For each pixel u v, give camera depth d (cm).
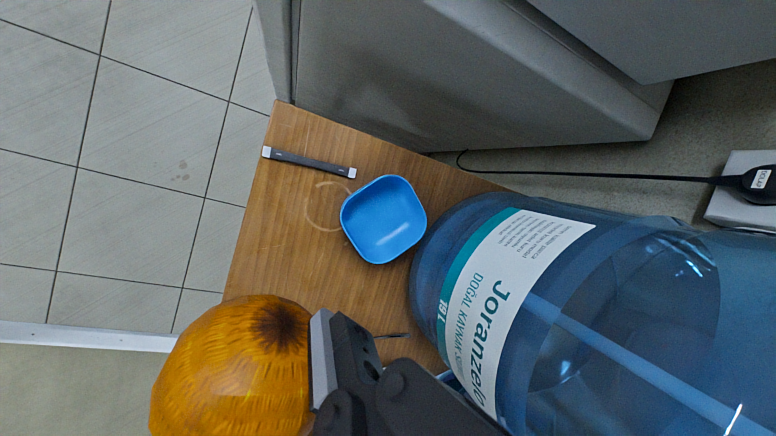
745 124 33.8
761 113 32.9
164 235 94.2
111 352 95.9
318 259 37.5
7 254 82.4
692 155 37.6
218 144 94.3
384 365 44.3
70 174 83.5
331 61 47.0
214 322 8.8
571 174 46.4
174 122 89.1
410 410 5.2
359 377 7.3
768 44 24.0
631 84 36.1
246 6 89.3
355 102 67.4
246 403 7.6
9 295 84.3
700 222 35.2
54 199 83.4
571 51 32.2
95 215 87.3
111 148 85.3
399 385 5.5
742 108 34.4
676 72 30.6
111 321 94.1
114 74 82.3
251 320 8.8
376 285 41.0
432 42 32.2
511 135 55.7
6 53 74.6
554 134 48.2
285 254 35.9
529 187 61.2
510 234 27.5
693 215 36.0
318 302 38.6
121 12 80.2
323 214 36.5
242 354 8.0
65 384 93.4
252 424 7.6
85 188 85.2
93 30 79.0
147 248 93.4
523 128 49.9
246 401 7.6
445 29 29.1
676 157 39.1
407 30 31.4
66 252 86.8
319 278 38.0
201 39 87.2
